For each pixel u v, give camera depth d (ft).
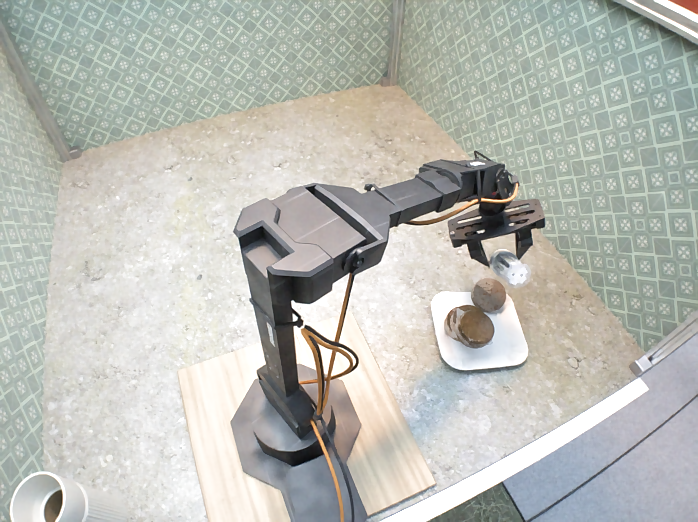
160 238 3.039
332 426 2.029
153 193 3.364
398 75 4.523
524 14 2.566
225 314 2.629
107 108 3.568
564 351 2.500
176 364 2.395
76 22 2.903
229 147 3.785
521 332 2.528
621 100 2.130
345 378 2.327
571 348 2.514
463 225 2.095
